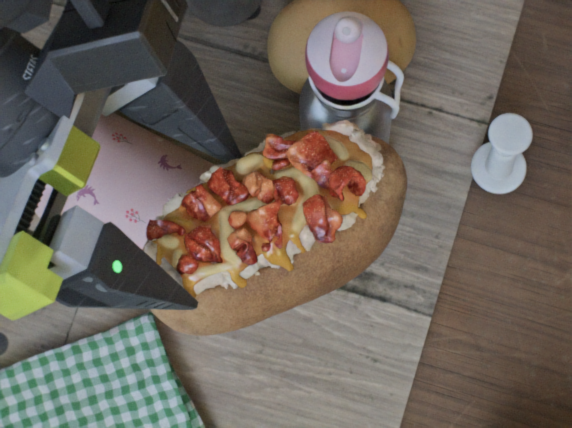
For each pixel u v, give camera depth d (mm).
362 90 644
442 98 816
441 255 791
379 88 668
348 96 647
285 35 778
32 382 763
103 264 575
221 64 827
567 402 767
